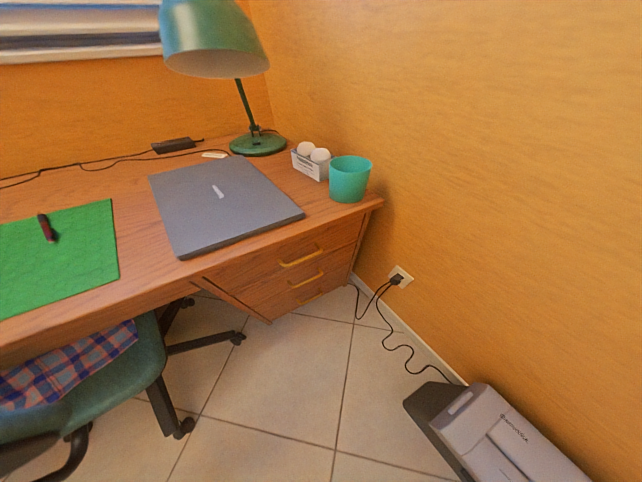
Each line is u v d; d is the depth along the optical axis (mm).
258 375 807
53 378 444
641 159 202
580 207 255
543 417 511
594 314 305
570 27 194
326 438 687
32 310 302
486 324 493
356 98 437
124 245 386
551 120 235
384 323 941
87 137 600
